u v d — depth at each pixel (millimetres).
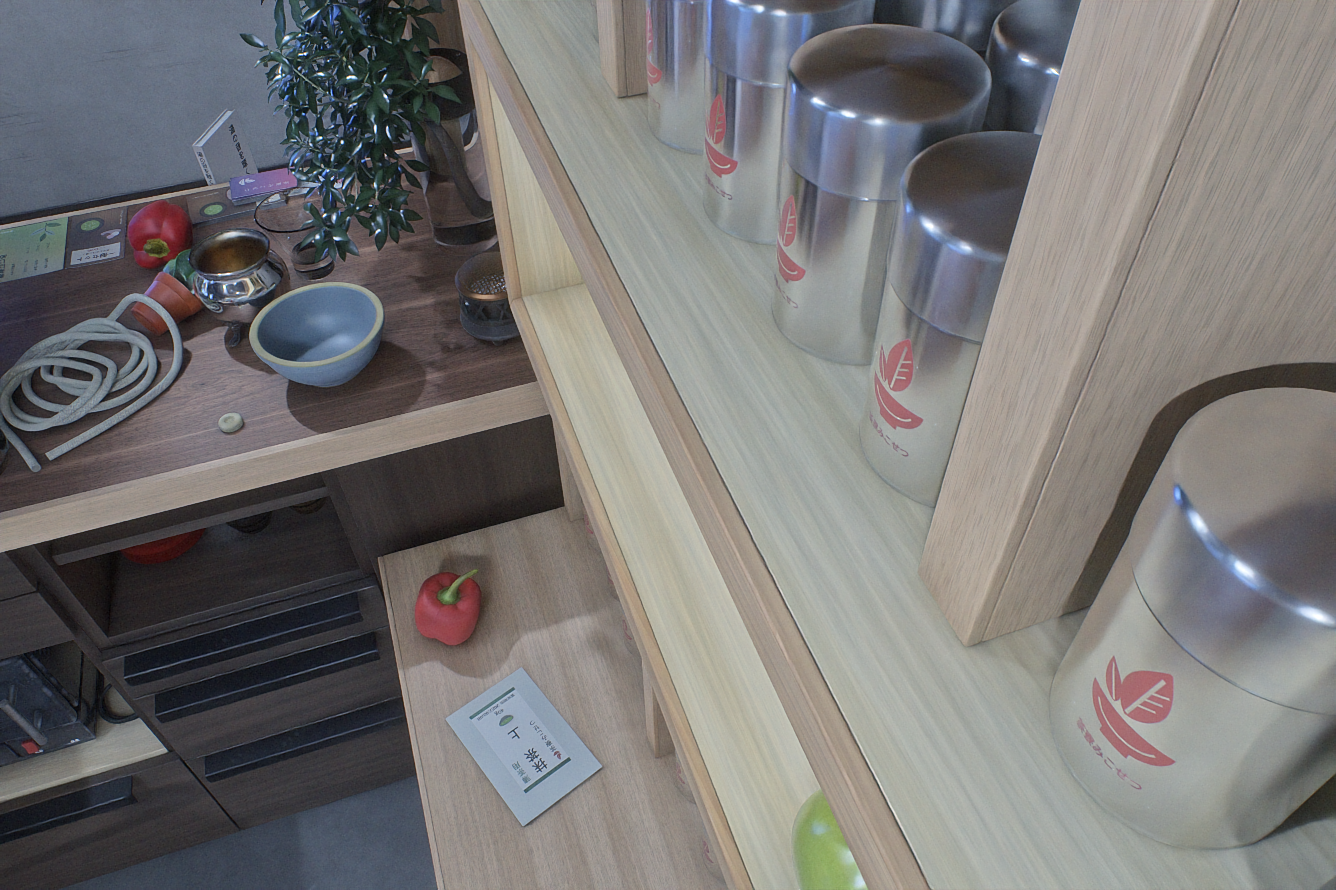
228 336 1241
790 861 497
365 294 1183
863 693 290
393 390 1170
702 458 353
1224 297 215
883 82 320
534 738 1113
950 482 280
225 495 1126
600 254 435
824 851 425
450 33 1364
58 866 1589
